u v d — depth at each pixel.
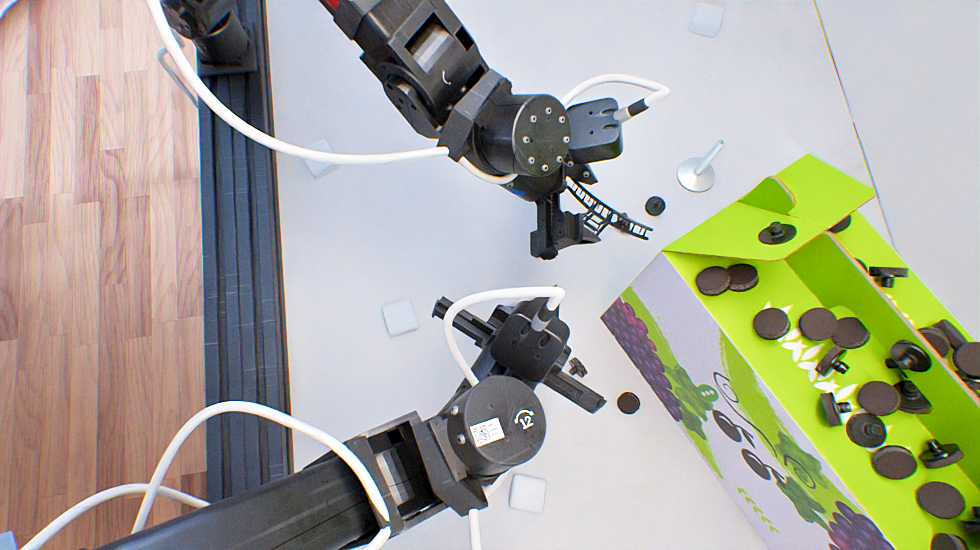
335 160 0.410
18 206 1.666
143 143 1.721
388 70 0.455
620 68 0.807
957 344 0.442
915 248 0.715
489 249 0.739
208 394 0.649
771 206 0.453
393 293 0.723
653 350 0.620
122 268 1.627
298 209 0.748
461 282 0.728
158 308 1.600
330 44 0.809
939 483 0.422
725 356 0.484
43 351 1.567
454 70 0.457
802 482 0.492
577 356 0.707
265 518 0.323
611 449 0.681
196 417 0.411
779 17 0.830
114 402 1.537
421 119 0.474
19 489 1.482
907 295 0.471
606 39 0.818
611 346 0.711
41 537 0.360
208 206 0.704
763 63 0.812
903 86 0.703
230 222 0.700
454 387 0.695
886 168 0.744
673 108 0.793
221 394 0.653
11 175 1.689
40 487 1.483
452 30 0.449
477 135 0.469
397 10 0.430
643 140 0.780
